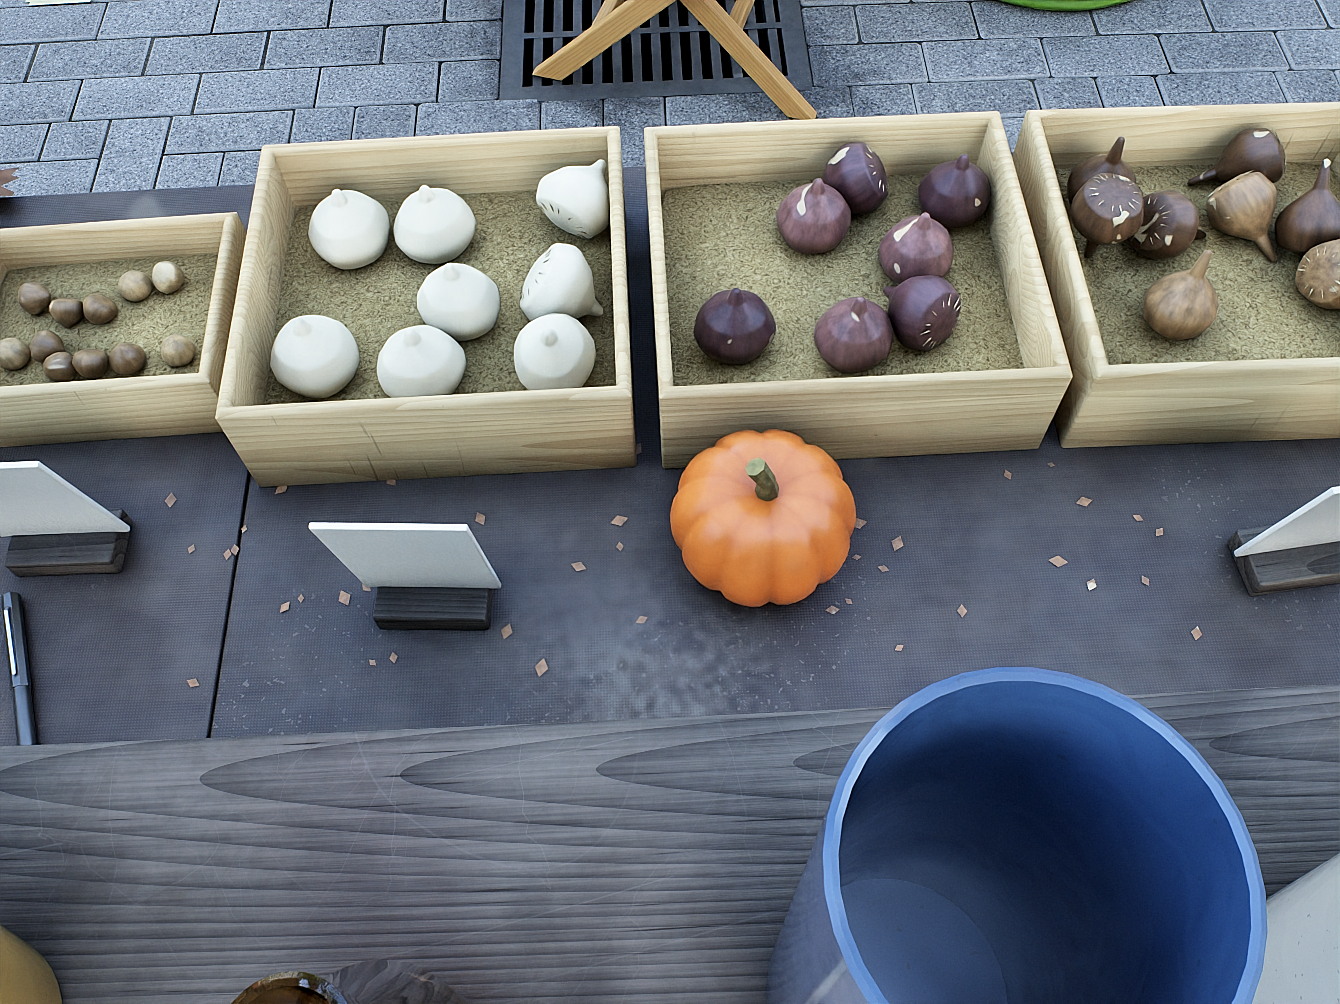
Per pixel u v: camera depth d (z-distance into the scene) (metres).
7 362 0.783
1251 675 0.702
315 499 0.774
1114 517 0.758
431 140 0.820
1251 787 0.428
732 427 0.741
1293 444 0.783
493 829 0.425
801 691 0.702
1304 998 0.322
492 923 0.409
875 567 0.742
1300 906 0.342
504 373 0.776
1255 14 2.147
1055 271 0.781
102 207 0.908
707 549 0.679
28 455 0.794
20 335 0.809
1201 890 0.239
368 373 0.778
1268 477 0.771
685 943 0.404
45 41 2.165
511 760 0.438
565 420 0.729
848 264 0.818
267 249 0.796
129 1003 0.397
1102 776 0.263
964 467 0.778
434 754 0.439
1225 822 0.226
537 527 0.760
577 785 0.433
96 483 0.782
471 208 0.854
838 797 0.228
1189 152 0.857
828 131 0.826
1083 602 0.728
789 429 0.746
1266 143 0.812
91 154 2.008
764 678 0.706
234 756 0.440
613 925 0.408
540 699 0.702
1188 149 0.854
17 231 0.817
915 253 0.776
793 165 0.853
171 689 0.708
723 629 0.723
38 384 0.751
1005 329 0.793
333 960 0.403
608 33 1.951
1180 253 0.795
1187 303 0.750
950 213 0.811
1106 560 0.742
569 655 0.716
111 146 2.017
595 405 0.716
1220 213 0.803
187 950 0.405
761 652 0.715
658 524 0.760
